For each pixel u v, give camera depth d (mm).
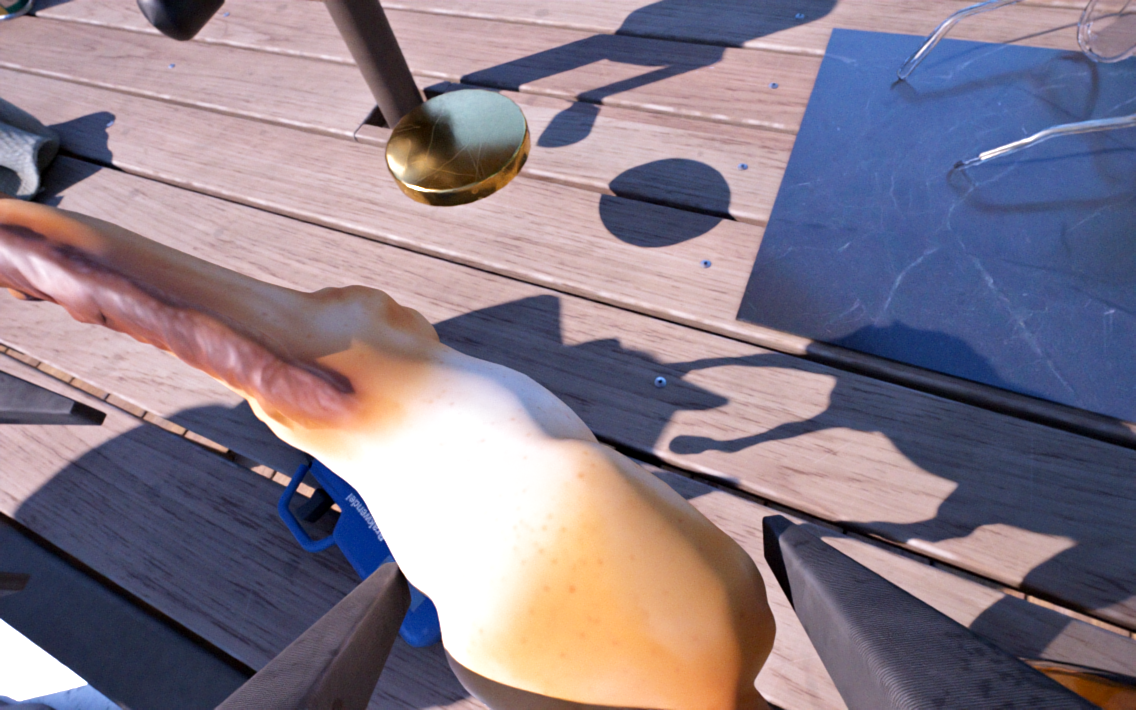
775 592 241
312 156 431
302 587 272
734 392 287
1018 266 294
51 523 310
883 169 338
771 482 263
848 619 72
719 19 437
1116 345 267
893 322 290
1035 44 373
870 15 413
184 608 276
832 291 304
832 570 83
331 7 356
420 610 239
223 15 558
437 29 490
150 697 257
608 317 320
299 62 497
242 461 1156
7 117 457
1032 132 335
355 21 363
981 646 64
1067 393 259
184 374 347
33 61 573
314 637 85
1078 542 233
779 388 285
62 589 289
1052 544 234
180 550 291
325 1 354
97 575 301
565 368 309
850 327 292
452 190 256
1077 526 236
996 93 354
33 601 289
